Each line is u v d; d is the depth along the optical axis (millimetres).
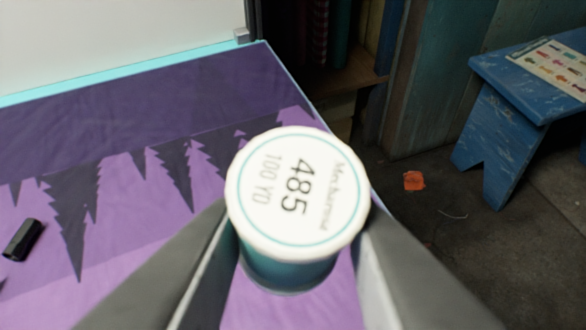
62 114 516
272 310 351
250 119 506
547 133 1497
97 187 439
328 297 358
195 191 435
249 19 588
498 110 1144
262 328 341
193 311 67
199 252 80
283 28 1126
